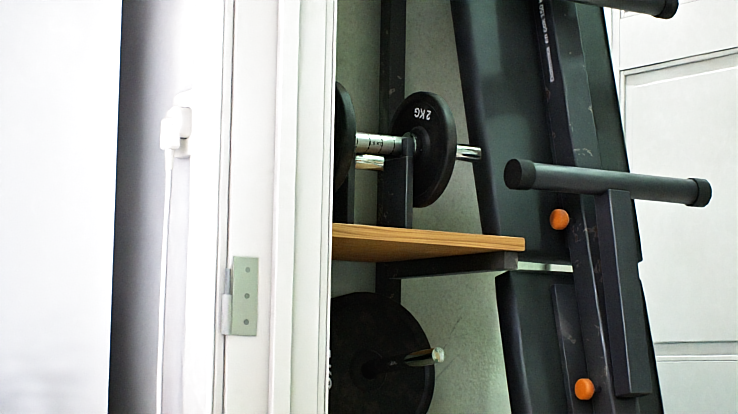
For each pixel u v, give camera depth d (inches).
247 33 83.73
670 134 157.80
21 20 83.59
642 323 100.89
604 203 102.31
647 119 160.37
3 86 82.88
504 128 105.47
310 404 83.96
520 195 104.53
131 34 93.32
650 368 105.71
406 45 112.13
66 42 84.69
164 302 84.92
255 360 82.63
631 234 102.11
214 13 84.22
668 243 156.98
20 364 82.28
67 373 83.44
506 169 100.07
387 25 109.26
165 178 88.67
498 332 114.12
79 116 84.74
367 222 109.62
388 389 104.51
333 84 86.17
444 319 112.03
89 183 84.75
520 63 107.70
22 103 83.30
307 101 85.15
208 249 83.00
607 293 101.52
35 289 82.94
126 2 94.14
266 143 83.81
